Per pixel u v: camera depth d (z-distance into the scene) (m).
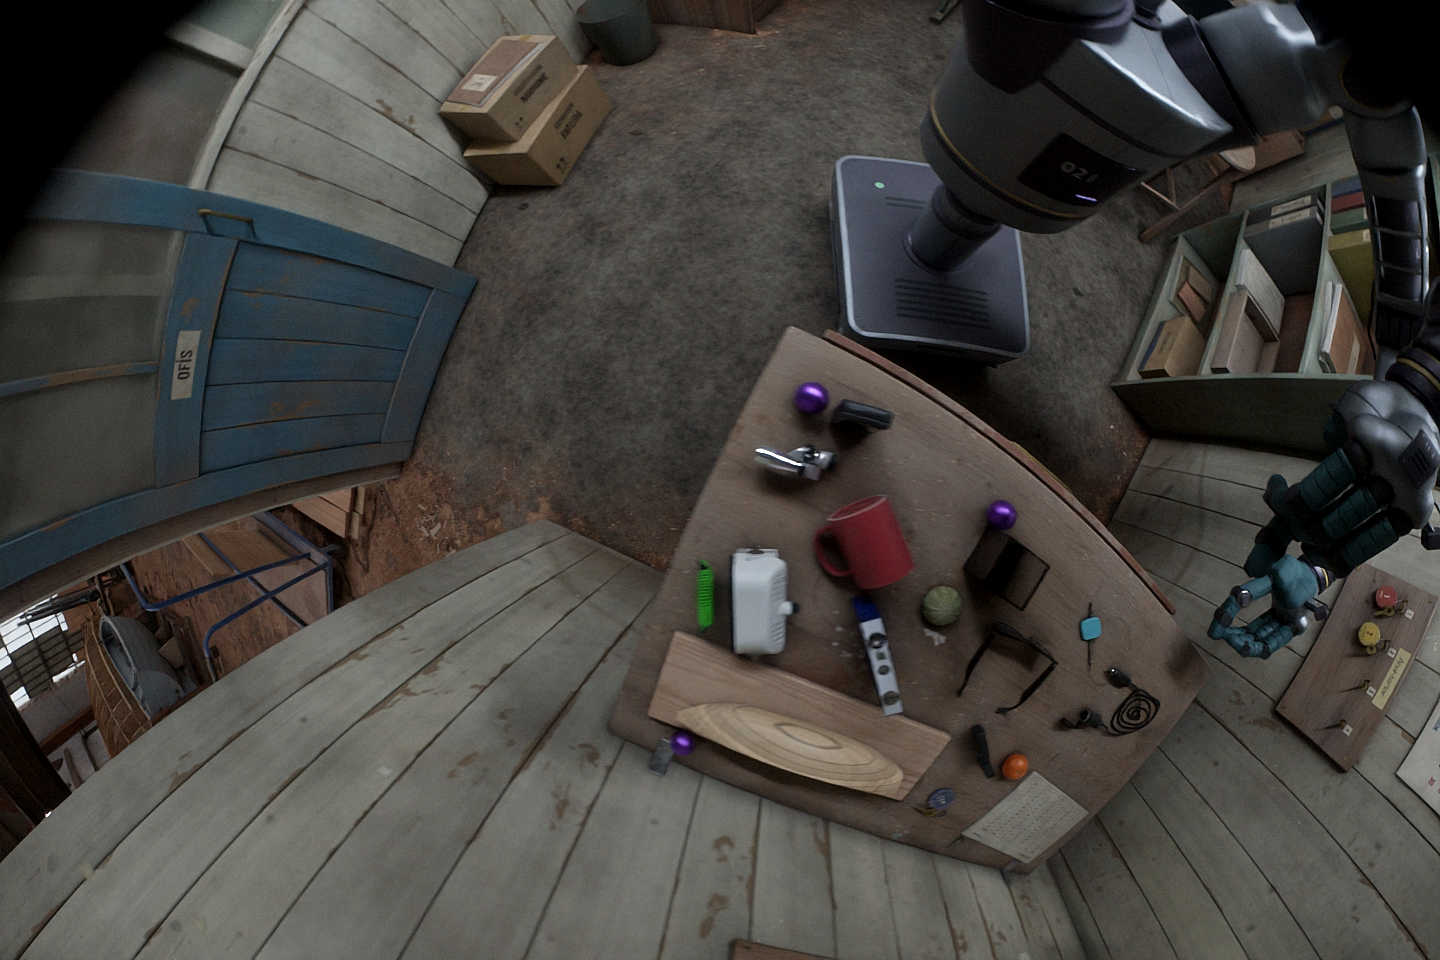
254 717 0.325
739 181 0.840
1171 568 0.915
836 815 0.794
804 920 0.579
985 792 0.755
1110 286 0.835
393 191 0.462
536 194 0.825
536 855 0.477
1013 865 0.866
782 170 0.810
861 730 0.681
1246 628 0.461
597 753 0.689
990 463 0.499
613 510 1.404
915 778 0.722
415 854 0.374
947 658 0.633
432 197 0.602
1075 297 0.896
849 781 0.666
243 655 1.975
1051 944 0.692
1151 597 0.550
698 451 1.304
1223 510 0.726
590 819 0.572
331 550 1.398
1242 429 0.606
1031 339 1.013
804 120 0.686
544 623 0.914
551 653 0.842
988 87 0.152
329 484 0.960
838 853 0.739
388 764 0.442
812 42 0.450
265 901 0.195
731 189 0.857
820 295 1.041
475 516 1.425
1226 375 0.514
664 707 0.685
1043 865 0.973
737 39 0.451
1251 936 0.323
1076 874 0.868
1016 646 0.615
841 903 0.635
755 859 0.659
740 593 0.535
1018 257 0.699
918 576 0.580
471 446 1.298
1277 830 0.378
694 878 0.570
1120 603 0.563
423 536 1.466
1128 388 0.948
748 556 0.545
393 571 1.547
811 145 0.746
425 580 0.800
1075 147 0.168
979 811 0.780
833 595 0.602
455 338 1.092
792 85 0.593
